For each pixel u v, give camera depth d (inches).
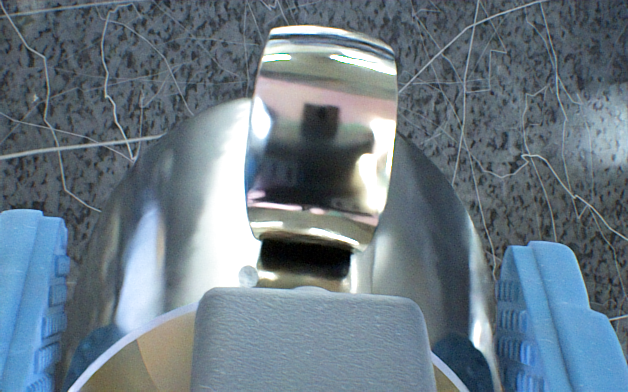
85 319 10.41
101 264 11.07
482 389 9.83
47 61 19.43
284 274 9.60
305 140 9.46
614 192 21.86
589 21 21.85
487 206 21.24
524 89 21.48
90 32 19.61
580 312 9.60
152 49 19.86
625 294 21.86
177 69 19.95
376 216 9.64
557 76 21.65
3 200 19.19
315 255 9.88
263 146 9.51
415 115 20.96
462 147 21.16
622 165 21.92
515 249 10.27
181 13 19.99
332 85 9.39
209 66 20.08
